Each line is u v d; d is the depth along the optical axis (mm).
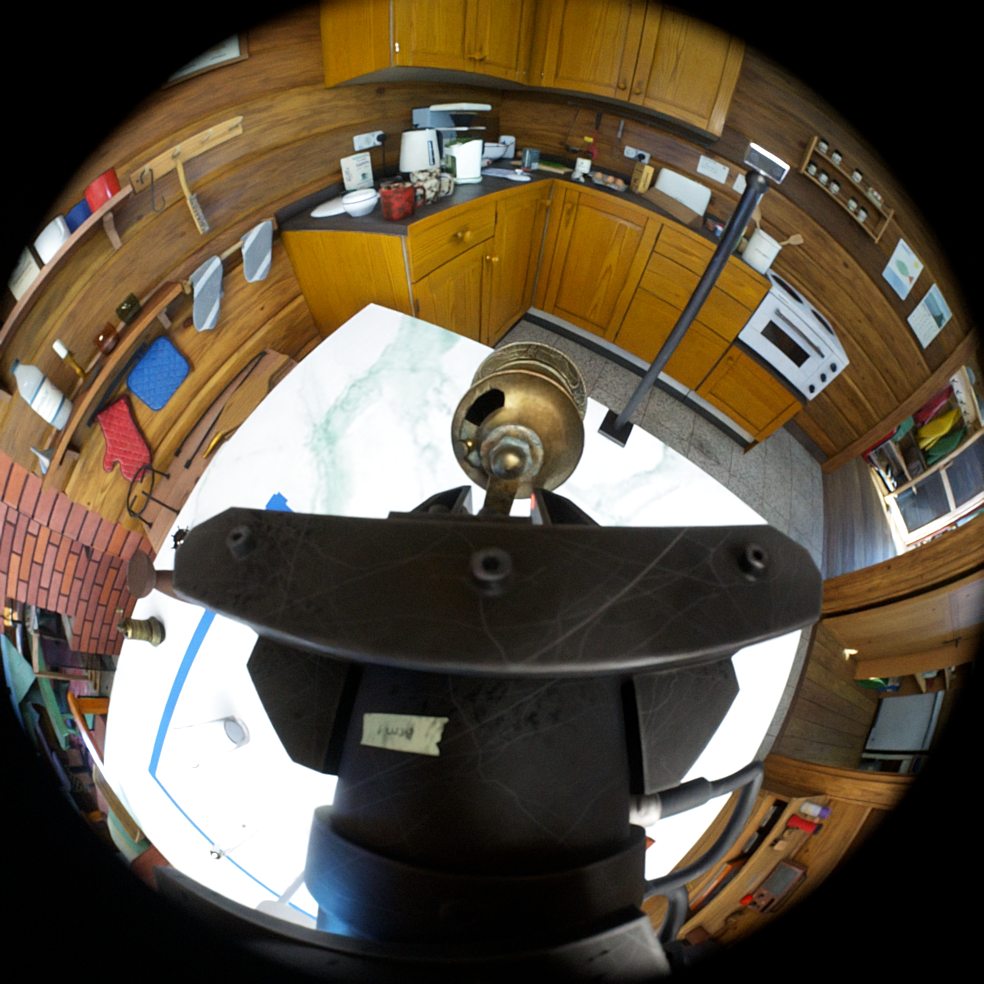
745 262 684
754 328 862
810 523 1276
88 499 392
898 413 622
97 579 623
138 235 214
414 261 619
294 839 227
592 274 1160
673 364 1302
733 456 1413
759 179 96
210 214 381
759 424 1194
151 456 615
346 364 605
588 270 1152
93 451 382
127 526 584
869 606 718
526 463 83
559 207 932
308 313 1007
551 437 97
